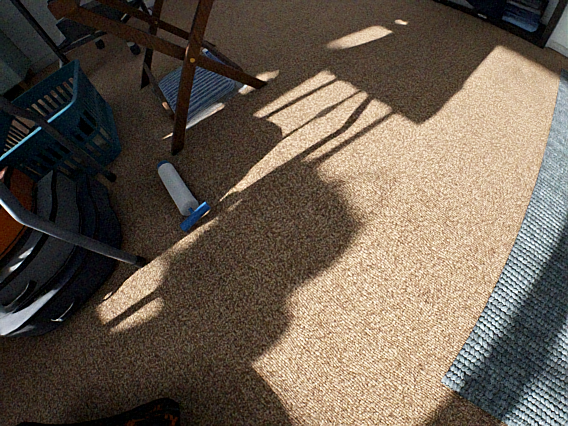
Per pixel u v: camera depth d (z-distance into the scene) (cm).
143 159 61.9
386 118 73.5
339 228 53.2
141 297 39.4
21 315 24.0
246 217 53.6
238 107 75.5
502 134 71.2
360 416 30.8
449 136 70.0
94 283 36.5
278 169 61.9
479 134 70.9
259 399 31.3
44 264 27.1
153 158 62.3
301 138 68.2
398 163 64.0
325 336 39.6
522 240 50.5
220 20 119.5
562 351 34.8
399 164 63.8
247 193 57.3
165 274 43.4
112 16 80.9
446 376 34.5
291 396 32.3
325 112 74.4
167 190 56.3
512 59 99.7
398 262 48.9
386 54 95.0
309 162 63.5
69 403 22.9
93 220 39.3
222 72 65.5
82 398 24.2
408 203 57.2
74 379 25.8
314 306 43.0
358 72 87.0
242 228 51.9
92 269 35.8
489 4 105.0
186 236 49.4
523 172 62.9
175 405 24.7
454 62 94.0
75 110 44.4
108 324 34.3
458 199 57.9
